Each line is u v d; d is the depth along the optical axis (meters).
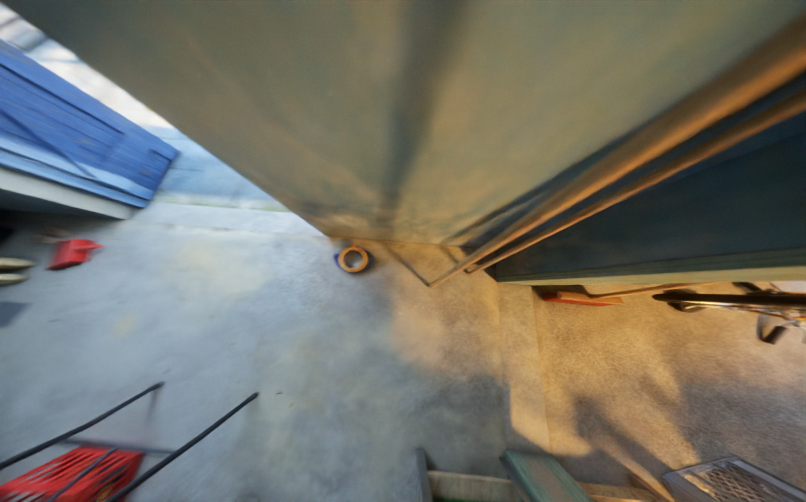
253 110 0.300
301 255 1.050
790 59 0.087
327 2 0.177
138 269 1.015
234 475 0.716
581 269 0.542
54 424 0.769
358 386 0.823
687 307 0.914
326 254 1.053
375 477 0.716
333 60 0.223
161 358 0.859
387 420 0.780
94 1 0.190
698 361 0.867
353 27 0.192
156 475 0.714
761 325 0.927
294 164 0.432
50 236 1.085
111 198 1.033
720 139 0.227
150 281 0.991
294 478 0.714
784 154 0.269
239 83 0.259
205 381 0.827
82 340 0.885
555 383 0.832
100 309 0.937
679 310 0.934
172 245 1.068
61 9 0.198
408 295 0.972
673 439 0.763
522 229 0.269
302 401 0.802
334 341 0.889
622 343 0.894
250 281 0.993
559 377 0.841
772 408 0.803
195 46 0.221
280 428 0.768
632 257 0.428
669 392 0.822
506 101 0.252
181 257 1.042
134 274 1.004
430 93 0.250
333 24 0.192
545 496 0.583
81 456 0.729
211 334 0.898
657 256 0.386
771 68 0.090
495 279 1.005
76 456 0.701
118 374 0.835
